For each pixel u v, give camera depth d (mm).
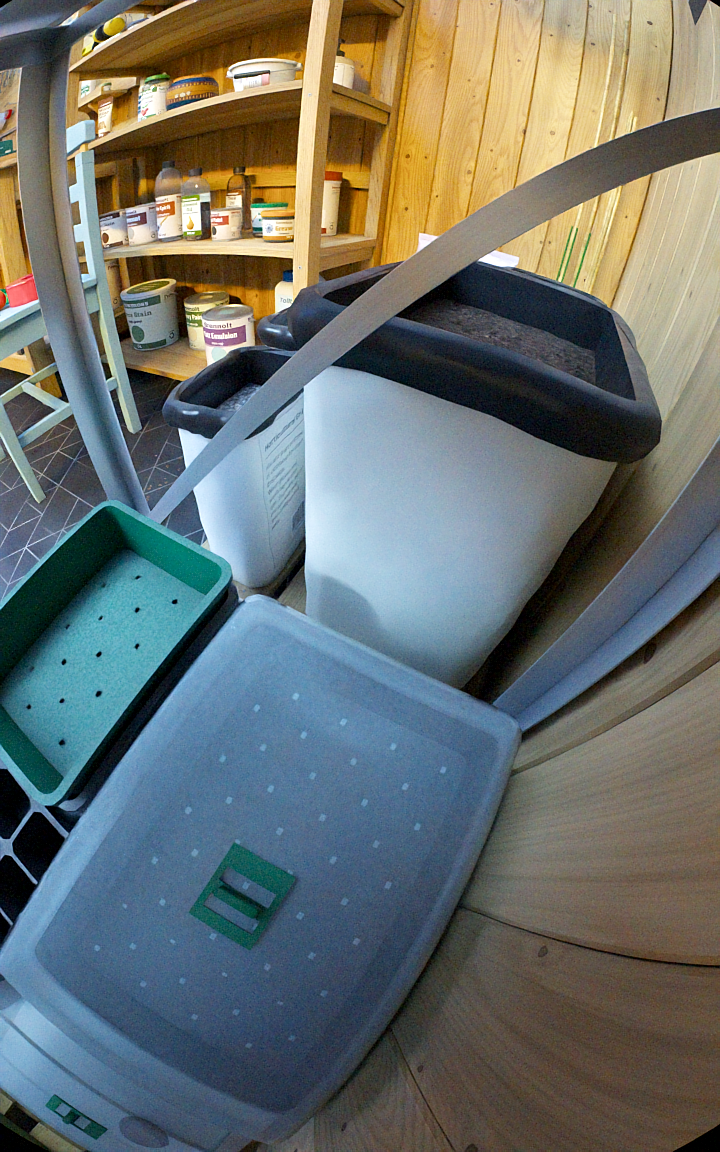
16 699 273
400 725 366
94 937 202
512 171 591
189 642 312
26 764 211
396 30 332
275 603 629
